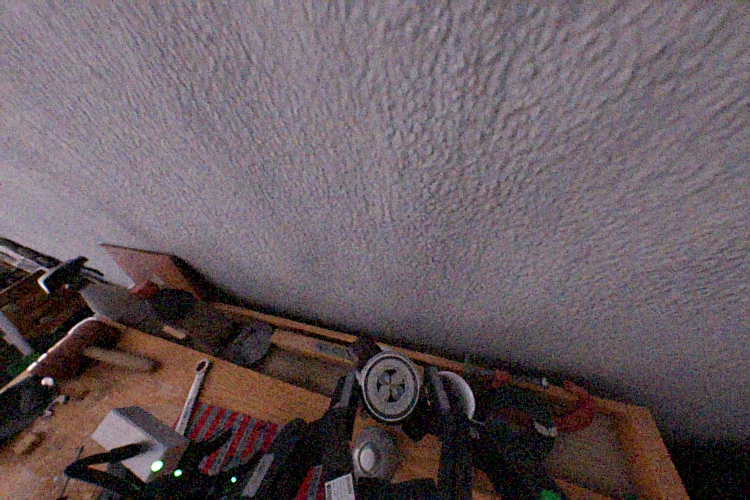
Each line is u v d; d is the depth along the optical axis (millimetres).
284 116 178
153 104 202
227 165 235
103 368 505
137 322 634
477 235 213
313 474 330
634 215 157
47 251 910
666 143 124
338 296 413
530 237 197
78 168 329
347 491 74
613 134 127
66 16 165
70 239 663
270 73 156
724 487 403
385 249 267
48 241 760
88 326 515
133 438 196
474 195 180
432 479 82
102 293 563
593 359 321
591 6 98
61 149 301
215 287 612
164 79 181
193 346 564
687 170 130
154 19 149
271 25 134
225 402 419
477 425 107
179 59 165
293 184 230
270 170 225
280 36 137
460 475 78
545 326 289
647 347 266
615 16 98
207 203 304
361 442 234
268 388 426
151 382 466
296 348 465
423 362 434
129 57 175
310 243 303
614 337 268
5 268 1570
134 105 210
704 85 105
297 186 231
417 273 285
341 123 167
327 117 167
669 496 274
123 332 570
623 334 259
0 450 413
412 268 281
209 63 162
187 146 229
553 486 77
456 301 313
